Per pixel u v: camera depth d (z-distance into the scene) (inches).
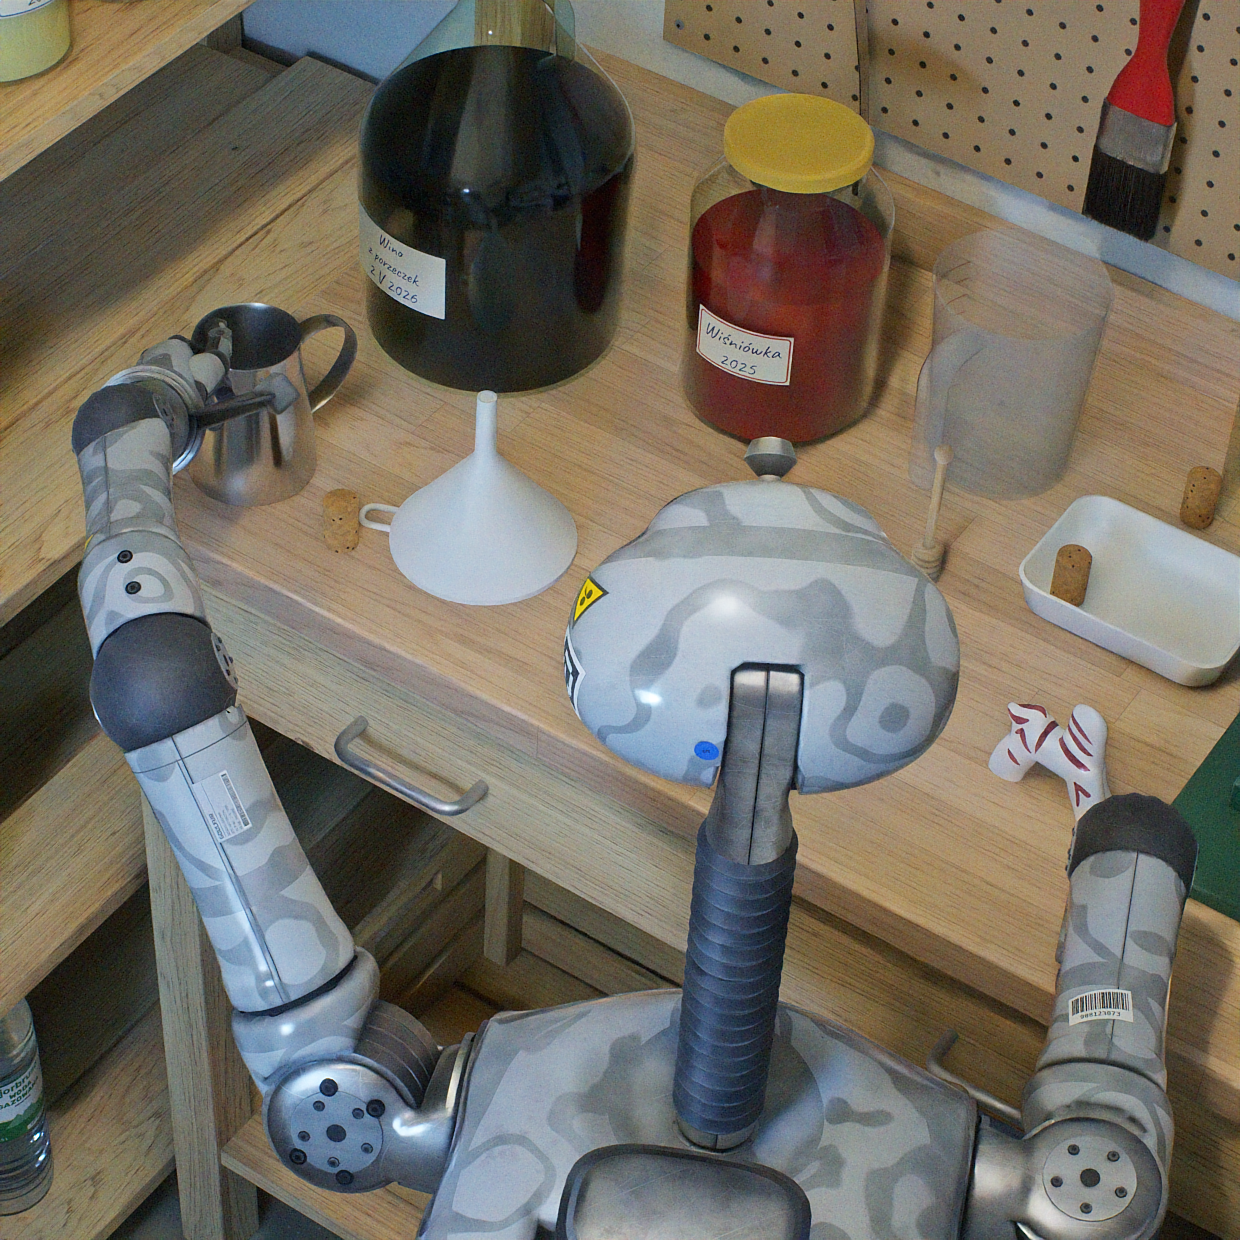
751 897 55.25
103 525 63.94
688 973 57.84
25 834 95.50
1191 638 80.25
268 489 82.07
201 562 81.58
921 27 85.96
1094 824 67.61
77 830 95.72
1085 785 74.82
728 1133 59.91
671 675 52.24
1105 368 88.09
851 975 76.55
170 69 99.93
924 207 89.43
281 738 99.02
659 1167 54.71
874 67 87.75
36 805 96.37
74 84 76.04
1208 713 78.58
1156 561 82.18
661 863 78.33
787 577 52.43
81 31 77.70
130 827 95.92
